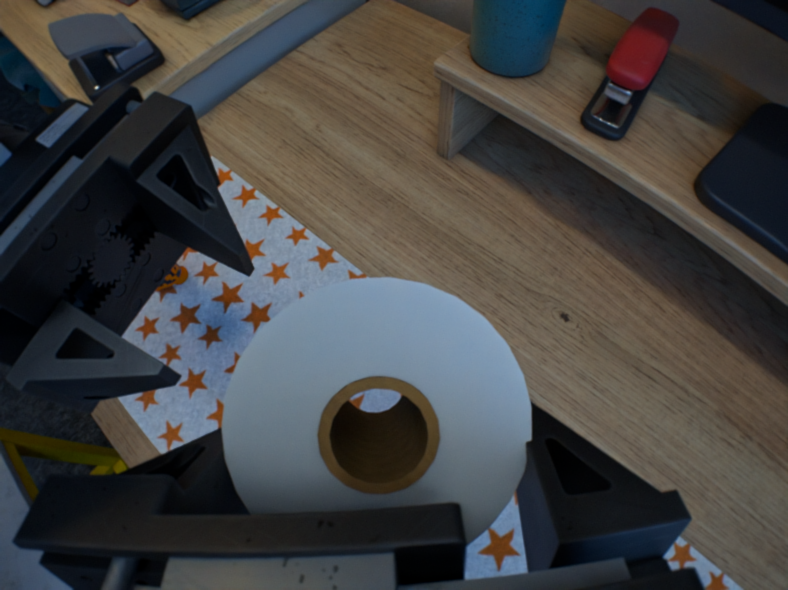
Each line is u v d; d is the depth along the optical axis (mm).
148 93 466
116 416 377
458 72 355
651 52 276
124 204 143
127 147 128
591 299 398
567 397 364
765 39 333
